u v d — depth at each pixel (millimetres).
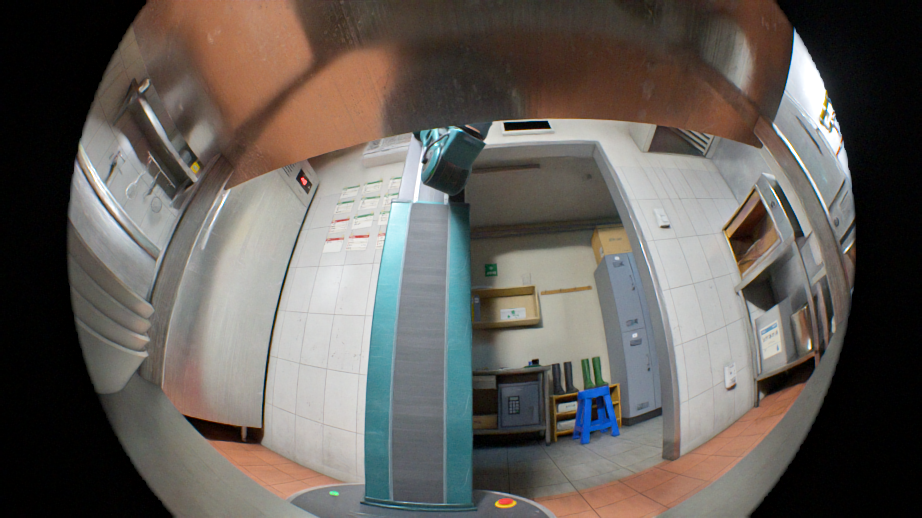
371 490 345
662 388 865
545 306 2811
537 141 1742
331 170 1966
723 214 1179
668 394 800
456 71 189
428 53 174
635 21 123
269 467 609
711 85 143
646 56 148
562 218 3324
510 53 173
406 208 742
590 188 2826
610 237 2725
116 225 275
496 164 2596
